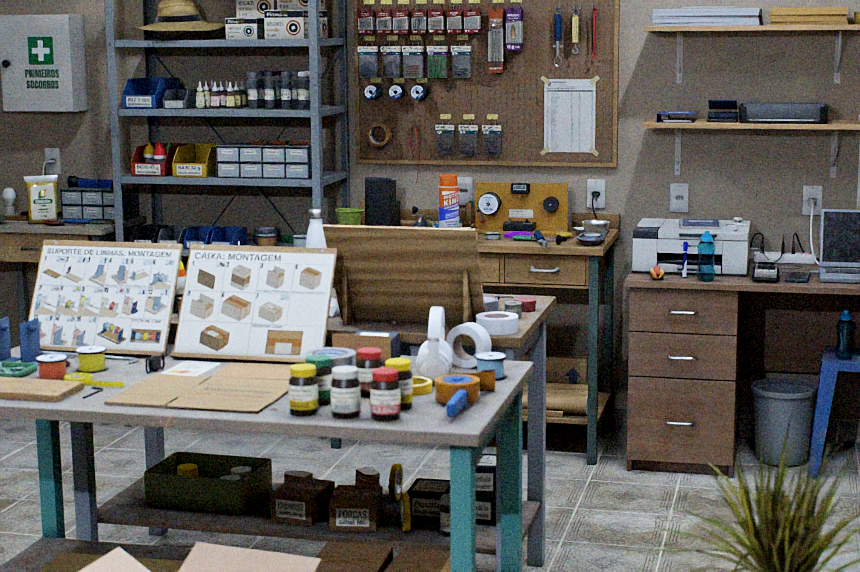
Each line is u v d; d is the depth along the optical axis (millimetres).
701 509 5122
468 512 3302
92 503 4393
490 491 4317
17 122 6562
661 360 5437
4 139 6592
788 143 5767
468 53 5948
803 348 5826
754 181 5825
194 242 6036
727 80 5781
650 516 5054
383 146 6147
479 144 6046
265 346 3925
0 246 6230
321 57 6166
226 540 4857
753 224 5856
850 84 5672
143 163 6029
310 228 4581
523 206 5876
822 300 5775
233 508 4449
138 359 3951
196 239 6174
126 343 4019
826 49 5670
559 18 5841
